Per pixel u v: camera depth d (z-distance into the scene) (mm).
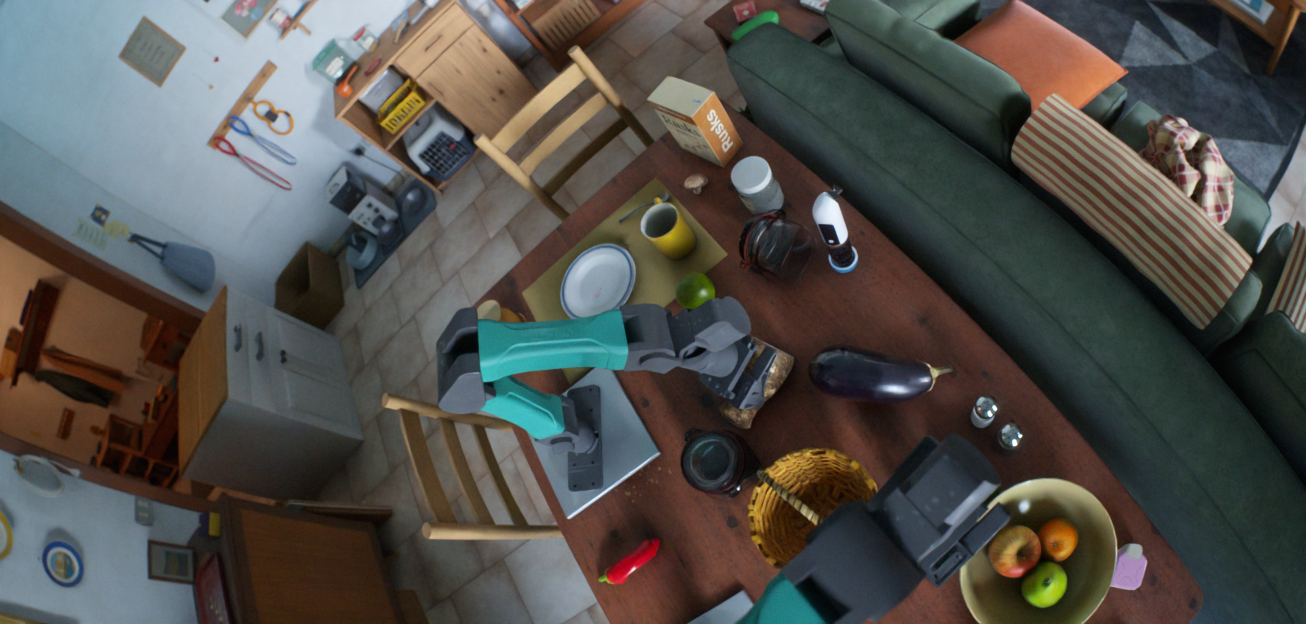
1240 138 1206
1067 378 761
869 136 976
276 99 2372
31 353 2230
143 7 1593
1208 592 574
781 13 1542
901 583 310
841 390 803
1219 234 542
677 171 1200
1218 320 552
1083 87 1065
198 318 2270
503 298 1280
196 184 2356
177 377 3007
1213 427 530
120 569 1127
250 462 2068
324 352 2652
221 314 2106
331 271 3031
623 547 918
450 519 1032
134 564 1196
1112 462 756
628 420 1002
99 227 1841
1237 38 1282
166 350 2726
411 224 2930
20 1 1057
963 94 859
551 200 1592
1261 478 458
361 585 1704
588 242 1226
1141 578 520
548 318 1190
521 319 1203
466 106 2602
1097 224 697
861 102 1011
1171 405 578
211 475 1955
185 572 1328
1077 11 1678
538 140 2705
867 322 894
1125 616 528
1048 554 593
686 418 968
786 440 877
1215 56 1323
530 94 2749
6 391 2169
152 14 1648
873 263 928
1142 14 1532
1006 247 788
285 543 1535
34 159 1496
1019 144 772
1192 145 858
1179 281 581
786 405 900
